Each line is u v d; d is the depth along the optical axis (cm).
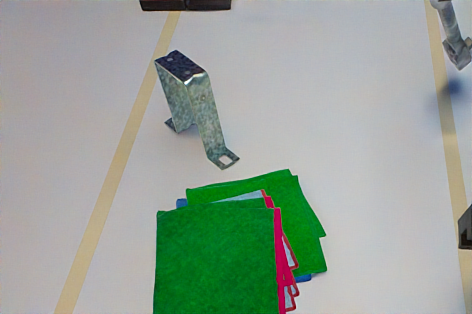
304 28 70.3
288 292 46.2
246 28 70.2
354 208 52.7
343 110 61.1
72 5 72.8
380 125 59.7
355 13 72.5
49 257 48.9
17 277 47.7
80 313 45.7
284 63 66.0
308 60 66.4
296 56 66.8
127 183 54.3
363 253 49.6
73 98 61.7
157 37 68.8
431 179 55.1
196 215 47.8
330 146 57.7
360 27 70.6
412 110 61.2
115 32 69.3
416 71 65.4
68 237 50.3
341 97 62.4
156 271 45.7
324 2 74.0
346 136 58.6
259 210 48.6
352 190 54.1
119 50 67.1
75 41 68.0
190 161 56.1
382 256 49.5
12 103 61.1
